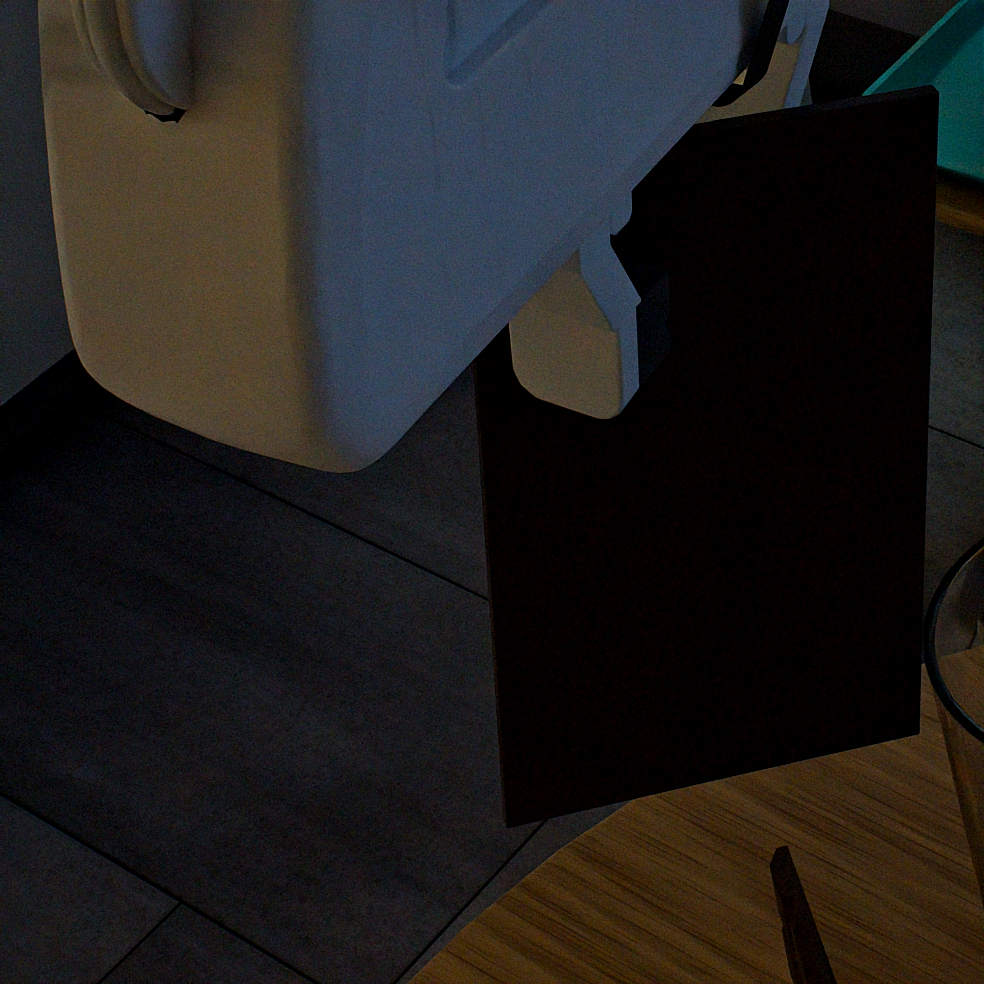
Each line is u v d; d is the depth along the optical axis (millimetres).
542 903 835
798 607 442
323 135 282
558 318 384
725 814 852
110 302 304
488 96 310
